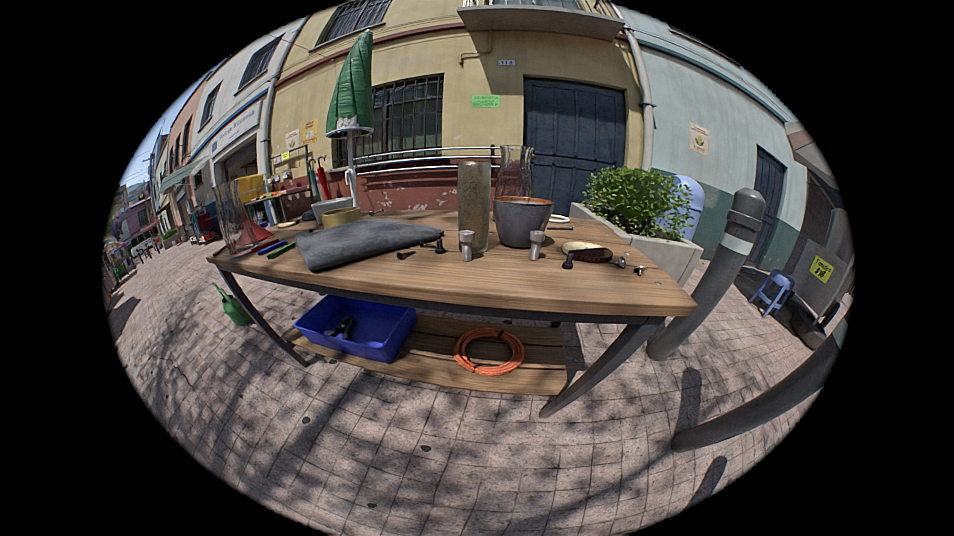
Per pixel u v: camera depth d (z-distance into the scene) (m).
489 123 1.506
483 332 0.695
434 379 0.537
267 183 2.021
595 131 1.431
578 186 1.826
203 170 1.927
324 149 1.782
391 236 0.300
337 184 2.067
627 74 0.820
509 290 0.216
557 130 1.507
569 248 0.304
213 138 1.414
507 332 0.694
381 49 0.849
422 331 0.726
